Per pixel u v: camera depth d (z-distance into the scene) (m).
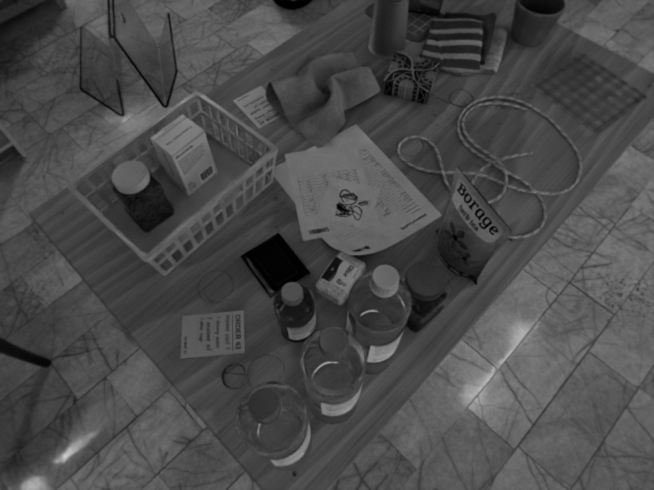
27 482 1.438
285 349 0.806
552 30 1.185
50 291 1.743
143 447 1.482
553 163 0.985
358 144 1.016
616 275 1.737
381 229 0.914
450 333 0.815
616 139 1.014
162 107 2.175
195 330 0.822
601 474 1.424
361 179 0.971
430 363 0.791
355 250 0.876
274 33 2.408
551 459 1.447
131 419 1.524
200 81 2.252
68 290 1.744
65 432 1.507
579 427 1.489
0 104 2.205
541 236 0.903
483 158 0.983
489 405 1.527
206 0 2.548
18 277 1.772
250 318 0.834
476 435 1.484
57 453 1.477
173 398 1.553
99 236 0.918
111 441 1.492
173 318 0.836
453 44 1.129
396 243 0.901
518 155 0.989
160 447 1.482
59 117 2.158
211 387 0.778
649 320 1.653
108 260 0.893
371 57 1.146
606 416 1.504
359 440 0.735
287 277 0.854
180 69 2.294
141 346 0.813
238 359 0.799
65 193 0.968
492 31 1.149
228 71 2.282
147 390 1.567
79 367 1.607
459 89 1.091
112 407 1.542
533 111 1.055
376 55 1.144
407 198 0.947
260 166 0.874
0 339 1.406
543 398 1.534
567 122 1.038
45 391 1.569
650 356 1.592
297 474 0.714
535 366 1.584
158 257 0.891
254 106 1.073
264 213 0.937
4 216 1.905
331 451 0.728
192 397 0.770
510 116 1.049
